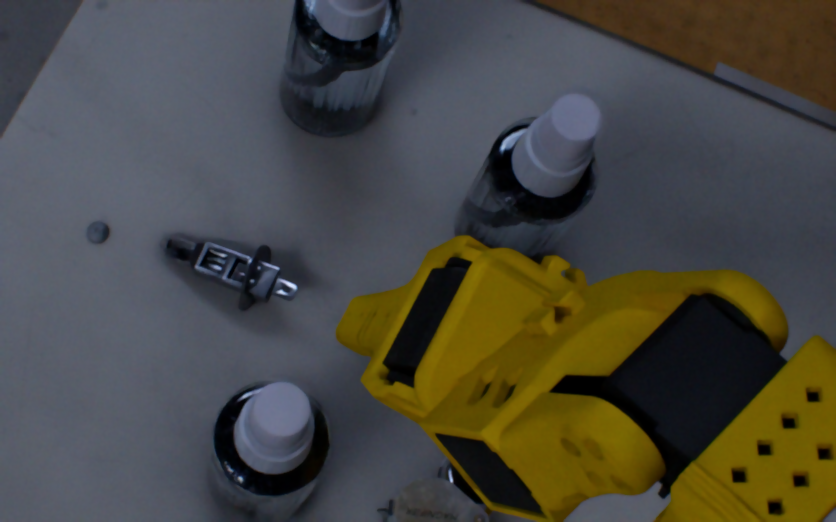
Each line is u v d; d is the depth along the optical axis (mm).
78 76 599
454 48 623
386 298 457
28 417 561
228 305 582
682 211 617
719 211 619
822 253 620
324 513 566
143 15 610
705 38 634
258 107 605
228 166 597
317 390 578
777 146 630
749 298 353
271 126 604
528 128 518
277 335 582
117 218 586
